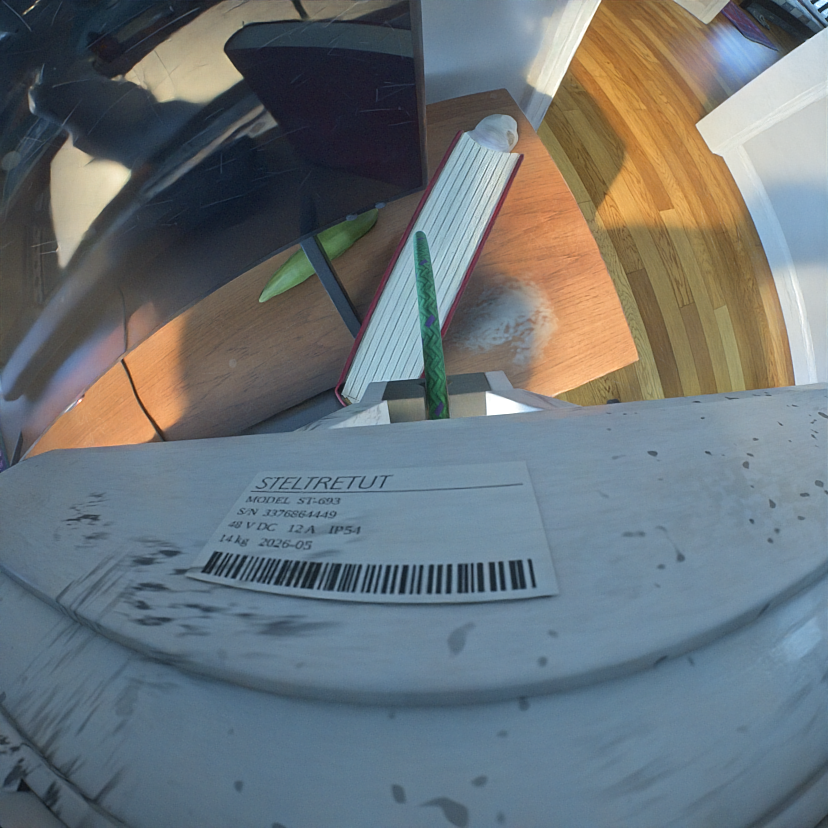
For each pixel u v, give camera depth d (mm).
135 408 455
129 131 89
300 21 79
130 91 68
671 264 953
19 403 232
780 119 436
